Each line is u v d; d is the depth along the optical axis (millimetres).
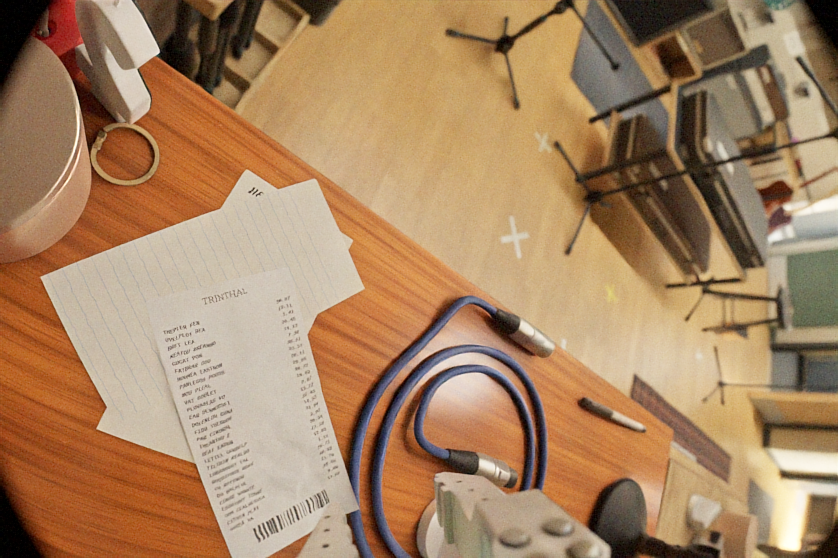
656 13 2505
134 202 189
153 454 184
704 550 357
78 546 157
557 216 1959
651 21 2567
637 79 2751
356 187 1296
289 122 1176
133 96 165
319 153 1227
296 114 1191
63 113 125
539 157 1915
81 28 137
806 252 4543
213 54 849
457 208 1558
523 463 341
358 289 260
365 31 1369
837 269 4166
